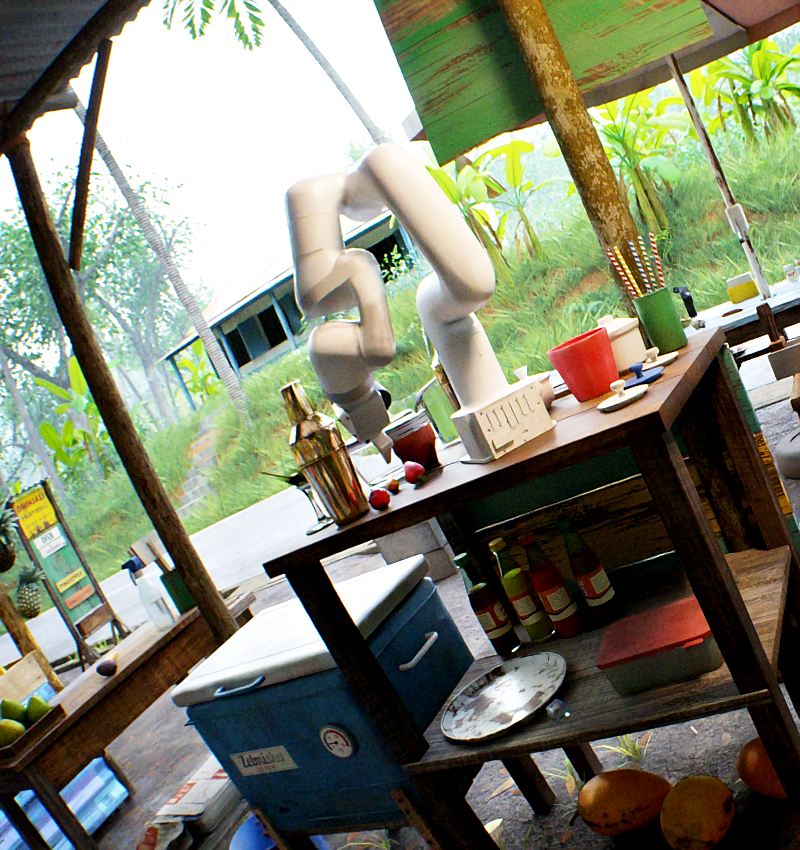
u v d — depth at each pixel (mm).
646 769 1875
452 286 1046
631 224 1460
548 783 1968
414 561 1667
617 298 12562
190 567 1962
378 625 1508
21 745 1378
